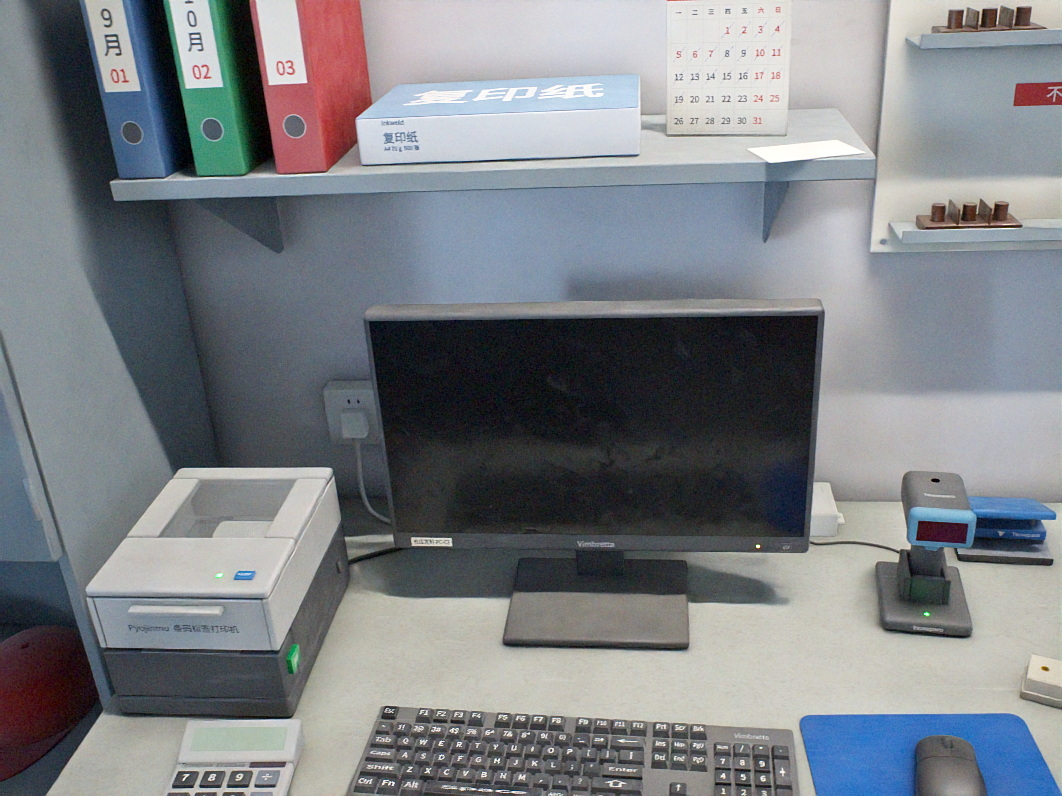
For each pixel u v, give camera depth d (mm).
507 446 1200
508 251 1382
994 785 999
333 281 1428
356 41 1223
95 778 1080
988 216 1220
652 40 1247
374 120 1086
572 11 1242
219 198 1203
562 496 1221
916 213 1284
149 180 1114
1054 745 1045
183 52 1054
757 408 1145
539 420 1181
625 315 1115
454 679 1188
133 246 1310
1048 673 1096
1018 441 1420
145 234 1340
